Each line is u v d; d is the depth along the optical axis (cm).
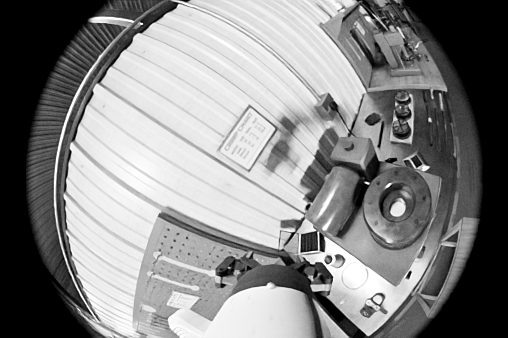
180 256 45.2
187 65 35.4
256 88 47.3
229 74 42.7
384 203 25.2
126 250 40.8
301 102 55.1
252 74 45.6
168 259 43.5
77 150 23.2
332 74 57.4
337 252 44.9
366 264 25.6
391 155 42.3
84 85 16.0
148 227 43.4
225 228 56.4
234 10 32.8
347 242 34.3
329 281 10.9
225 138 46.0
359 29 53.2
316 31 48.7
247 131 48.1
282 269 9.9
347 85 64.4
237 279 12.5
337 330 22.2
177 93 38.2
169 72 34.5
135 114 32.7
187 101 40.3
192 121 42.2
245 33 36.5
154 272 42.0
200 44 34.6
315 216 36.4
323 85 58.2
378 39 32.6
